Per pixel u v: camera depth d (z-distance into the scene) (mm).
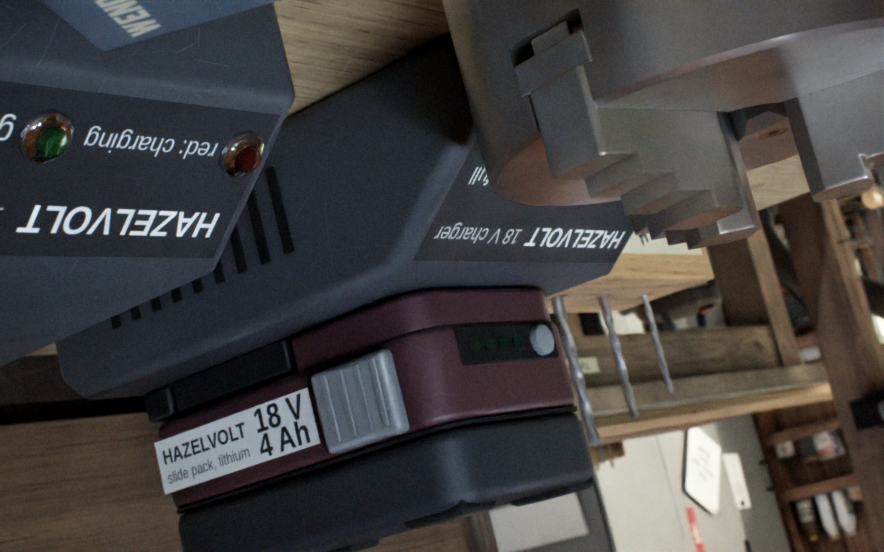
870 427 2767
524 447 420
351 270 392
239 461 442
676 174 275
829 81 288
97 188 294
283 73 318
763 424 6222
